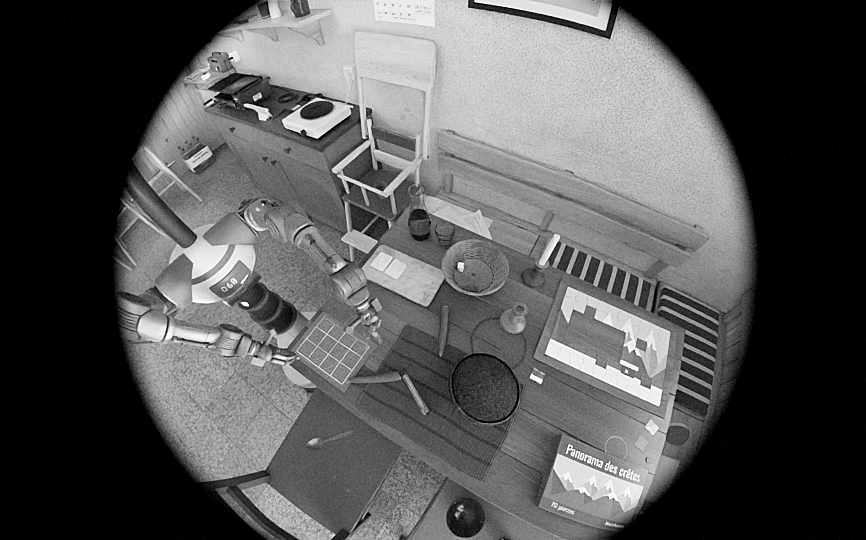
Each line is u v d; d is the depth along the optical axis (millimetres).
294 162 1603
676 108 792
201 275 669
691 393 1017
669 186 1002
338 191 1611
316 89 1608
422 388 839
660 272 1324
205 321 1748
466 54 1041
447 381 849
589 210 1249
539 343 904
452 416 796
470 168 1428
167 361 1592
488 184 1446
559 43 848
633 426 761
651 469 690
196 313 1778
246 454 1337
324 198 1763
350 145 1523
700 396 1005
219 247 701
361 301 611
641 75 784
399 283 1016
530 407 806
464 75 1115
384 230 2137
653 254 1217
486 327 941
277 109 1561
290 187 1913
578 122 1025
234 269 716
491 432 770
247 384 1538
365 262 1086
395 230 1169
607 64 819
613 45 763
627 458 715
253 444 1367
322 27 1237
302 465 961
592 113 971
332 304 993
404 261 1067
